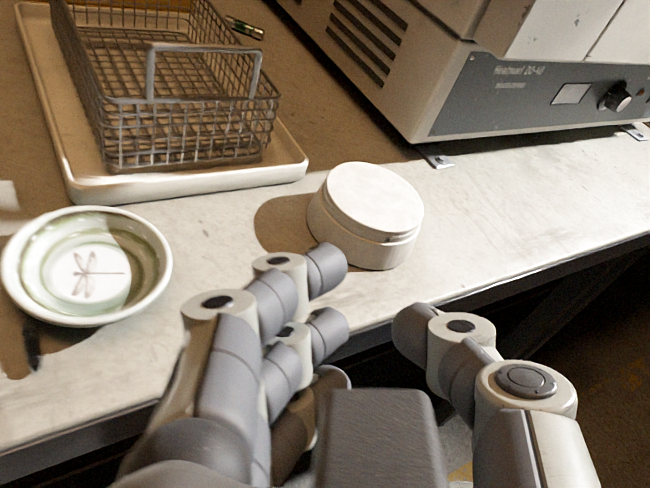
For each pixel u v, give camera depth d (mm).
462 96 490
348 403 60
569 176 613
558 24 409
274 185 432
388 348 1247
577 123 660
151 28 535
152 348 292
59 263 304
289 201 423
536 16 388
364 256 381
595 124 691
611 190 619
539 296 1871
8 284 268
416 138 506
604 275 907
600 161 672
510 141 634
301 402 199
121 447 908
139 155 400
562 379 147
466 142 596
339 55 582
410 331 198
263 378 165
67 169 343
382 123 569
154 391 275
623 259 938
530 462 115
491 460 123
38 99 421
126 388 271
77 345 280
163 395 121
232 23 621
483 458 127
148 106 453
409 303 379
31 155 373
